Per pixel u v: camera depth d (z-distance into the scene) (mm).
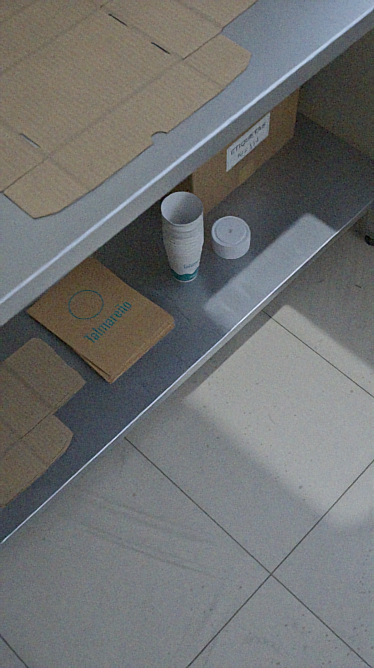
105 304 1626
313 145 1847
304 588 1568
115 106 990
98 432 1497
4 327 1617
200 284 1659
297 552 1604
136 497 1669
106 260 1695
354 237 1995
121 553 1610
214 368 1818
